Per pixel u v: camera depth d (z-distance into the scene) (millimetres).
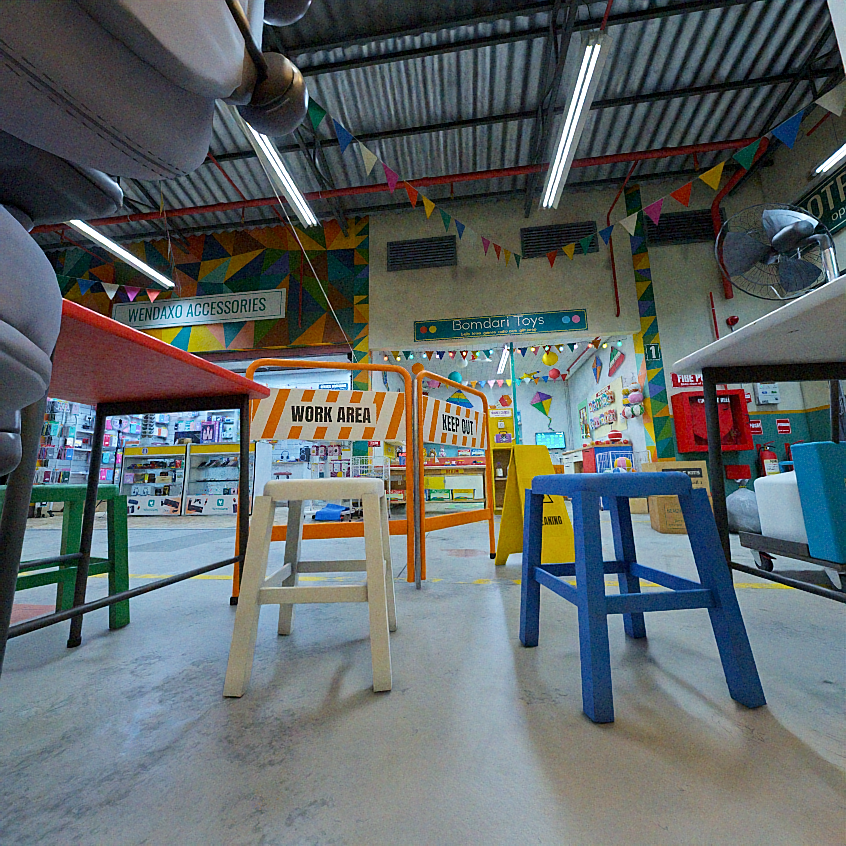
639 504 4388
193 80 150
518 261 4647
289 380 7679
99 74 128
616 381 5390
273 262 5482
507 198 5108
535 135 4248
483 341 4883
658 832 452
